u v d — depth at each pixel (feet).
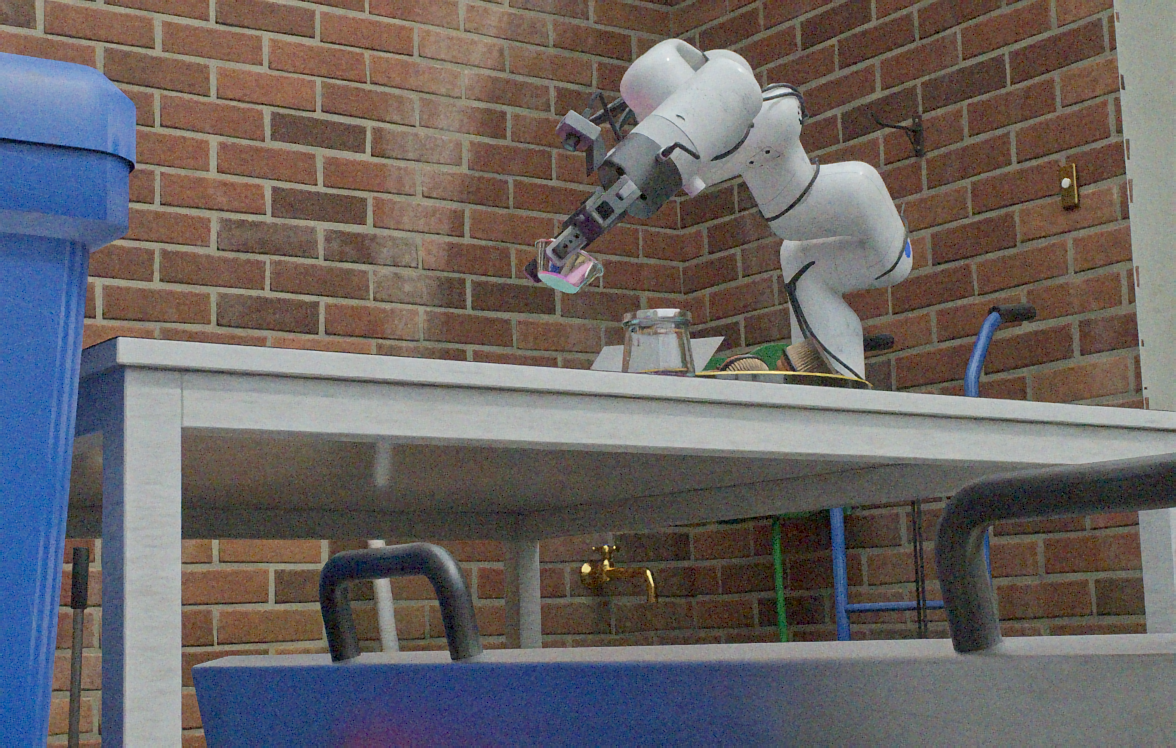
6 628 3.528
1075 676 1.836
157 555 4.504
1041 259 10.943
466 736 2.798
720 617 13.193
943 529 1.975
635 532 13.203
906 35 11.970
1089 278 10.649
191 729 11.141
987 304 11.273
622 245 13.473
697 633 13.398
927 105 11.783
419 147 12.602
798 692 2.173
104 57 11.396
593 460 7.334
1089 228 10.674
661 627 13.217
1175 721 1.748
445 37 12.841
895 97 12.026
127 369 4.523
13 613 3.539
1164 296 10.507
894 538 11.807
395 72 12.570
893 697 2.047
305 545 11.723
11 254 3.600
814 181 7.821
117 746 4.425
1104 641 1.868
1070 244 10.782
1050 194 10.914
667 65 6.283
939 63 11.719
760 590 12.853
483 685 2.734
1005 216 11.189
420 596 12.144
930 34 11.793
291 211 11.985
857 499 8.120
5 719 3.512
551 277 5.884
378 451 6.727
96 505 8.783
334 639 3.145
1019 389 11.026
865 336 11.505
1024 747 1.905
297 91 12.122
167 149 11.551
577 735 2.558
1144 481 1.759
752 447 5.667
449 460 7.147
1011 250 11.150
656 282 13.605
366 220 12.296
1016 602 10.954
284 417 4.754
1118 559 10.373
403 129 12.558
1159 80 10.748
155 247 11.425
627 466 7.642
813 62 12.700
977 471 7.572
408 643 12.046
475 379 5.071
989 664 1.926
